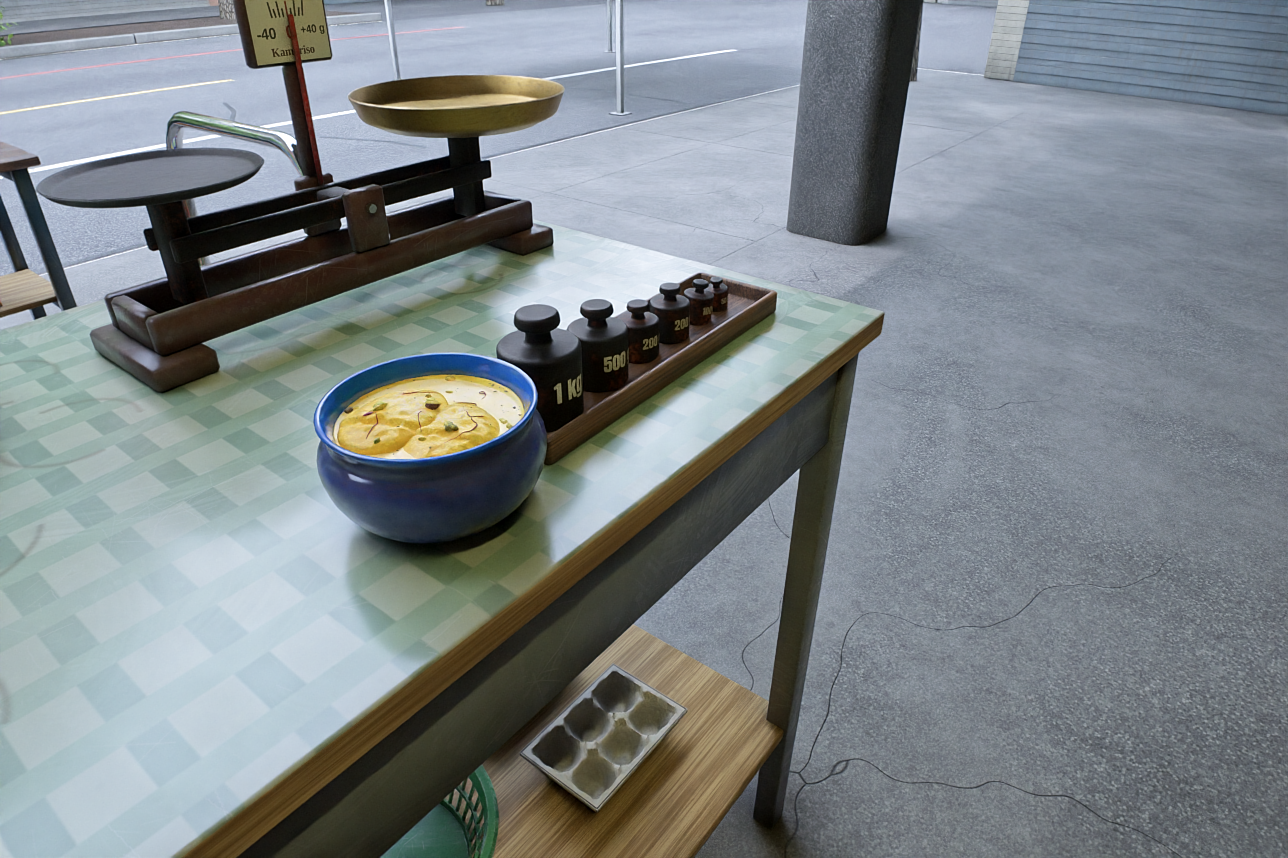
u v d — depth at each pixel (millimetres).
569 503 472
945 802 1143
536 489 484
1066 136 5337
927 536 1667
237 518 456
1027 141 5158
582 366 566
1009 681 1335
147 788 307
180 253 589
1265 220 3724
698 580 1548
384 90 817
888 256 3167
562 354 508
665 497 497
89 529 445
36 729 329
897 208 3753
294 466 502
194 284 615
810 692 1316
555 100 753
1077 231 3498
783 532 1676
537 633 467
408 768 410
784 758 1027
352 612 393
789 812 1130
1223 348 2477
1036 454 1940
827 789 1162
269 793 310
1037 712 1280
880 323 722
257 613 391
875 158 3111
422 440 414
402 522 397
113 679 354
